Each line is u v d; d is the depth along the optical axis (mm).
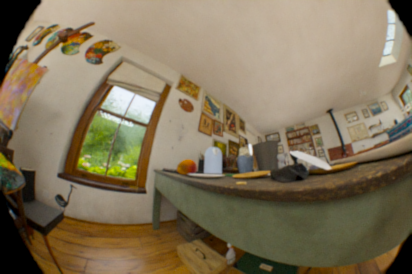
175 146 1380
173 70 1665
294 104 2440
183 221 767
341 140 1799
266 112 3019
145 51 1182
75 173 421
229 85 2106
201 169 1367
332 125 2342
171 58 1428
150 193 939
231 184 270
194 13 758
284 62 1351
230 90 2256
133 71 1107
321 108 2314
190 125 1685
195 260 360
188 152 1519
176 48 1262
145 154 1133
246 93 2310
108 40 663
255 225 173
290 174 228
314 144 2815
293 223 119
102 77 726
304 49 975
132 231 547
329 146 2324
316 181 141
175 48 1259
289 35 862
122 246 311
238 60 1500
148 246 439
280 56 1261
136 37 898
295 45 978
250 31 975
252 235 165
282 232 125
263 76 1762
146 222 767
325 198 88
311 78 1472
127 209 682
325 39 618
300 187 132
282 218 140
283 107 2661
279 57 1285
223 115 2528
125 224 587
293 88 1893
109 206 553
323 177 157
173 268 292
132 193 794
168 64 1536
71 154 419
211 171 659
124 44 917
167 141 1305
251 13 715
